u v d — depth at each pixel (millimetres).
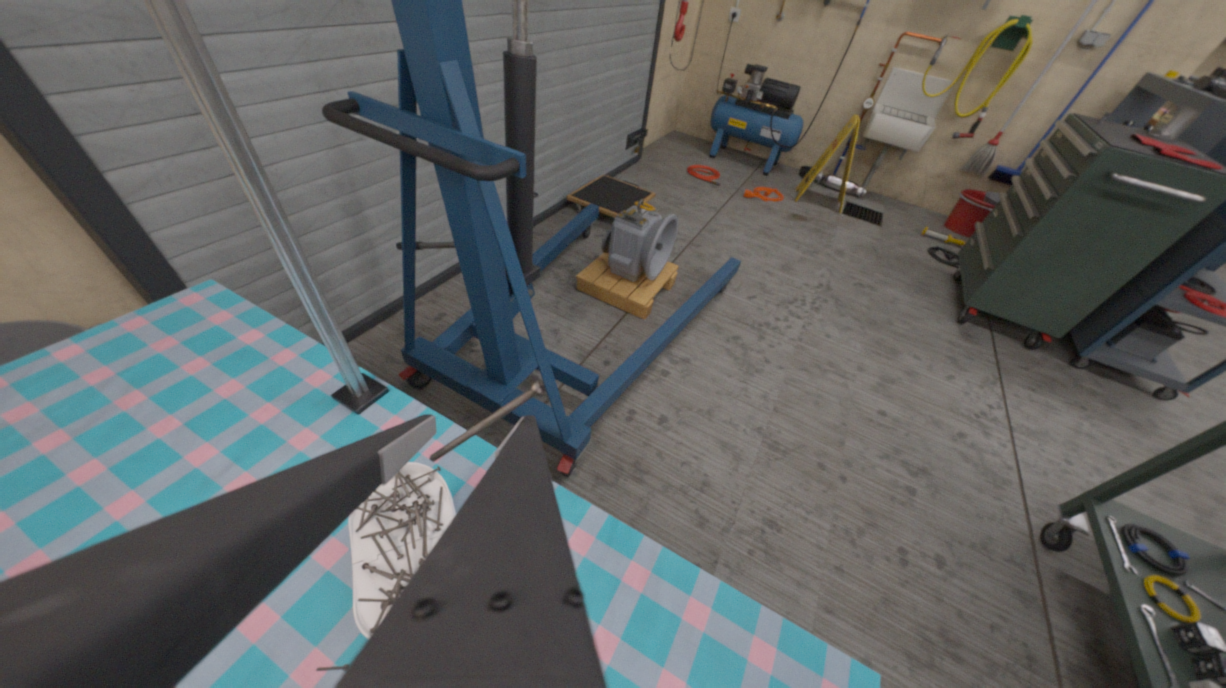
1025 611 1309
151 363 681
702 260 2513
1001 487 1630
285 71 1178
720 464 1539
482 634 57
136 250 1059
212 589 73
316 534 99
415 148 725
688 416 1675
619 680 472
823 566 1326
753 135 3522
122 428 600
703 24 3537
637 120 3190
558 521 88
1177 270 1840
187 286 1190
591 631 60
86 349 684
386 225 1670
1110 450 1846
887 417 1811
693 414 1685
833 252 2798
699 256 2541
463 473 619
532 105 958
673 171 3415
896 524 1461
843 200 3185
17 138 839
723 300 2256
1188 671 1020
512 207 1101
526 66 898
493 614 61
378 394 682
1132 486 1268
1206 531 1610
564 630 58
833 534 1405
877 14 3015
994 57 2871
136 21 913
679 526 1356
